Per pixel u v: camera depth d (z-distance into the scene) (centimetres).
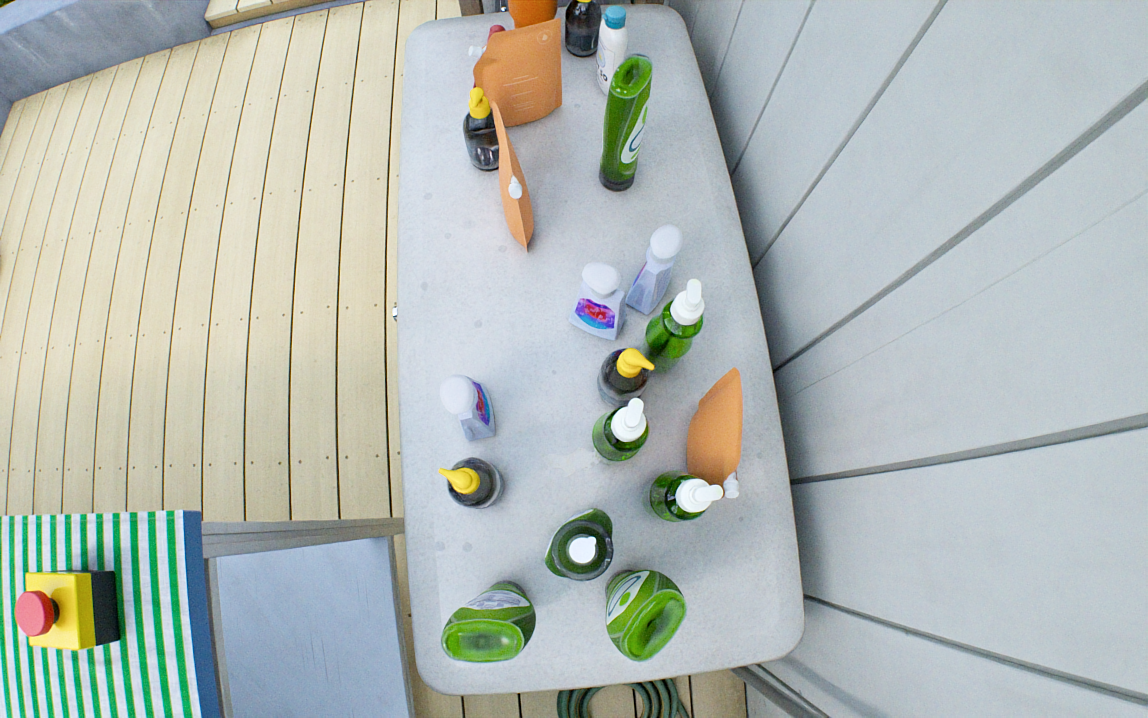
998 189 39.0
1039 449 37.1
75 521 44.1
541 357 79.6
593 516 55.6
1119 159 26.6
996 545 42.1
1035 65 31.9
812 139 71.4
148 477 133.1
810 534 84.5
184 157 159.4
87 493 131.9
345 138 158.3
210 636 46.5
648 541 73.0
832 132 65.7
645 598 50.3
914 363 54.9
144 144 162.0
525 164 87.8
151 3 152.7
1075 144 30.6
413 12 172.0
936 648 50.3
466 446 76.7
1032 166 34.7
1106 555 29.7
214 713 41.6
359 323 143.0
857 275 65.2
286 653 100.9
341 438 135.4
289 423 137.4
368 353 140.8
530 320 81.1
